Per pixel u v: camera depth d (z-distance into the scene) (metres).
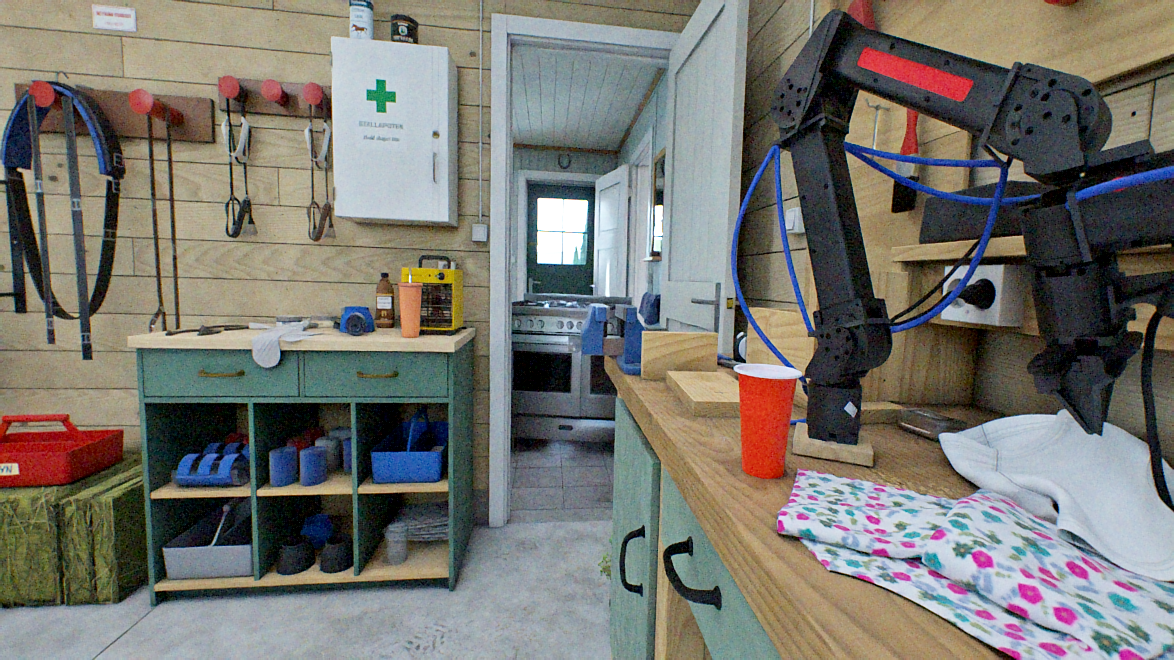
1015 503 0.424
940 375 0.850
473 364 2.297
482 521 2.366
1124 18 0.620
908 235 0.988
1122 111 0.646
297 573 1.818
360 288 2.201
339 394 1.751
